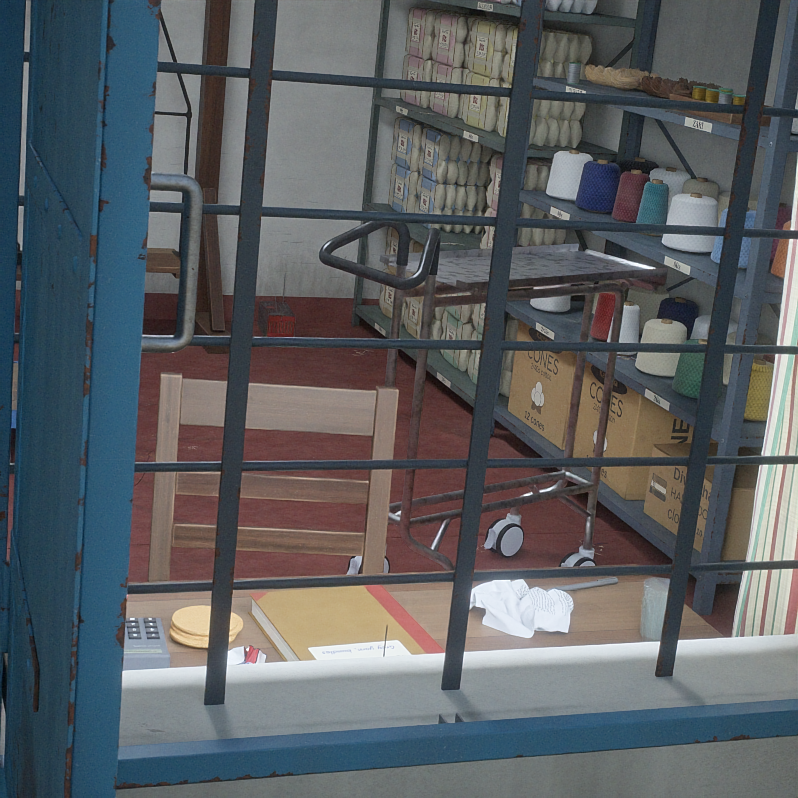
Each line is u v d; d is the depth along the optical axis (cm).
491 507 427.0
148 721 150.5
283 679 161.9
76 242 83.4
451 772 148.8
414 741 146.2
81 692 82.7
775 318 486.8
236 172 702.1
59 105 96.5
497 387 580.2
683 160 538.0
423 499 426.0
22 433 121.1
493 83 600.7
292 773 143.0
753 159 156.8
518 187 149.5
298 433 564.6
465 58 639.7
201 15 677.4
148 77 74.6
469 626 226.7
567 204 536.4
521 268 420.3
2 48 117.0
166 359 644.4
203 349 665.9
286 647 209.7
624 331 500.3
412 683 164.0
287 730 151.5
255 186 141.3
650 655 176.7
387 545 466.3
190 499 487.5
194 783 140.3
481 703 161.1
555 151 566.6
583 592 243.4
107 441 79.2
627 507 484.2
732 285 160.2
